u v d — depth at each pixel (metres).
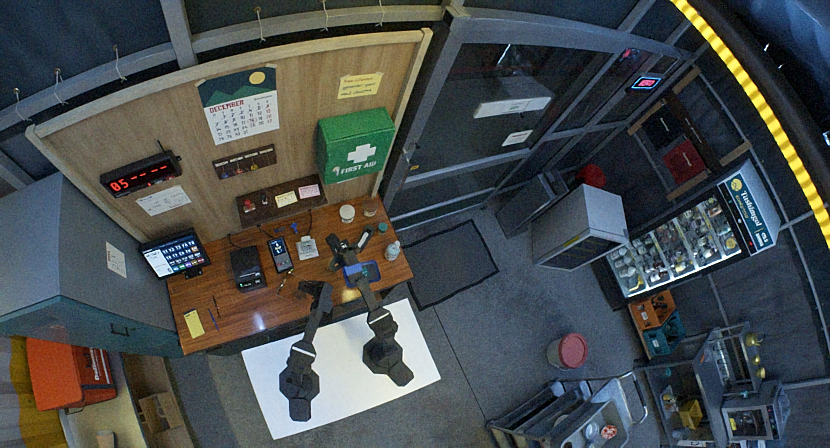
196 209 1.264
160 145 0.834
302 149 1.280
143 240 1.183
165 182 1.012
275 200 1.387
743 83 0.237
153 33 0.592
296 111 1.067
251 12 0.717
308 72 0.933
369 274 1.749
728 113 1.930
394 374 1.542
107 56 0.556
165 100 0.727
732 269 2.231
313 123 1.169
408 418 2.266
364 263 1.766
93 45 0.505
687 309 2.777
